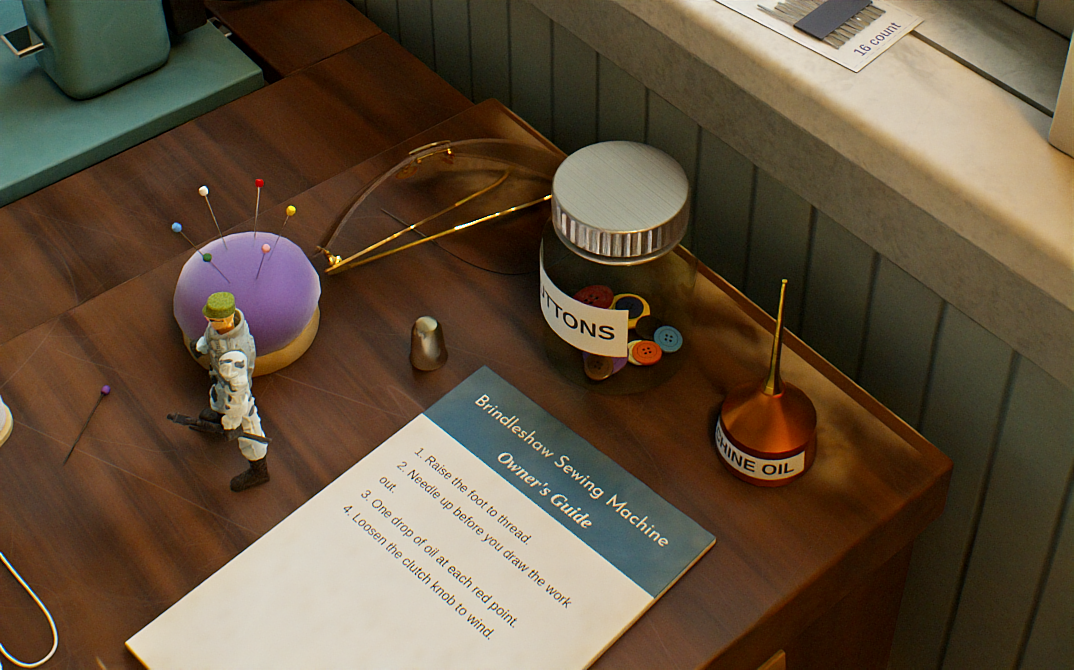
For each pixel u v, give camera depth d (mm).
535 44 949
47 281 808
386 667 608
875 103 645
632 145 715
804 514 672
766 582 645
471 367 739
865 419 714
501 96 1008
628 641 622
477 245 806
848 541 661
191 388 728
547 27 930
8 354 744
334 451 699
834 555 655
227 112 921
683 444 702
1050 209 593
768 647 648
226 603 631
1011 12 697
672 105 827
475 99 1038
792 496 680
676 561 648
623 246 674
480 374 730
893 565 739
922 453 698
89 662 613
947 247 697
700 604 636
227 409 644
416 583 639
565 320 706
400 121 915
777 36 682
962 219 610
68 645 619
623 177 697
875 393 811
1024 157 617
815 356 745
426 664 610
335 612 628
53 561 651
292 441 703
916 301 756
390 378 733
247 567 645
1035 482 737
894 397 799
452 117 890
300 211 826
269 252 741
